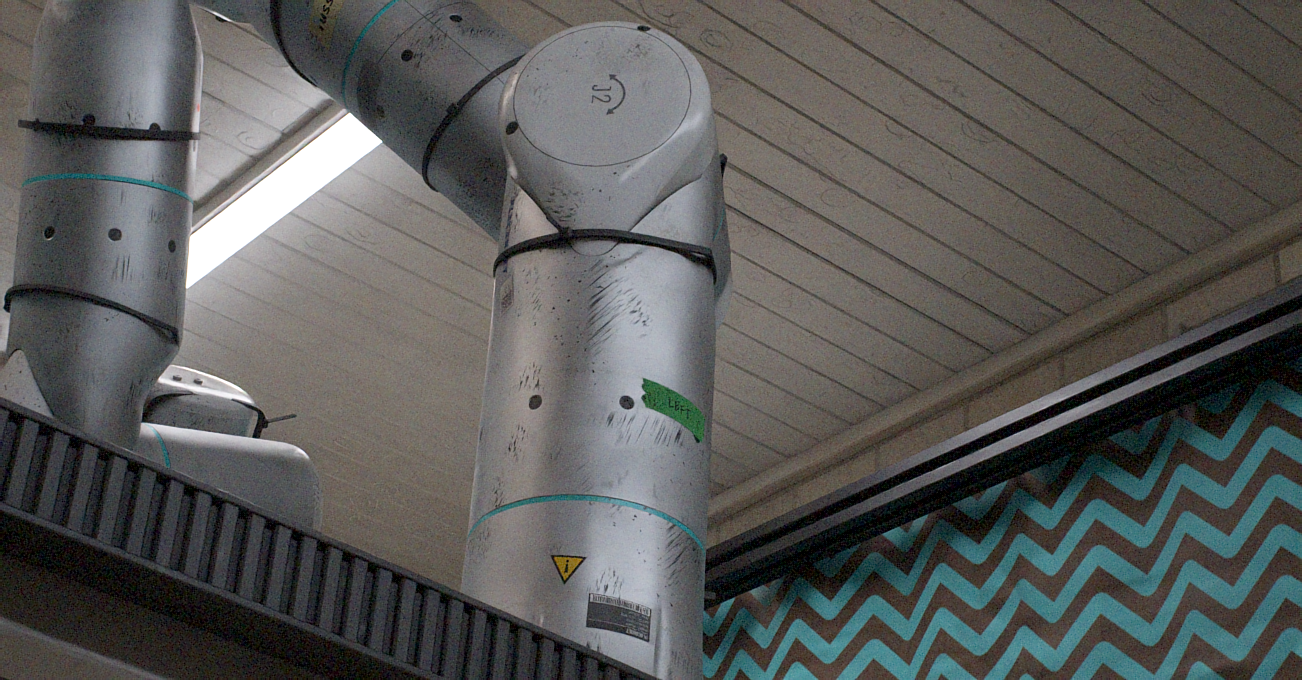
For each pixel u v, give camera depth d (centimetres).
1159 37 355.1
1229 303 393.8
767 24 356.7
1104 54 358.7
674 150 129.7
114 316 147.3
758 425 455.0
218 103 379.6
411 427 462.1
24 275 148.9
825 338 428.0
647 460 121.6
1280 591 187.4
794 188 390.8
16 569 91.9
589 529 118.5
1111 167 382.0
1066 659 200.9
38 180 149.5
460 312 427.2
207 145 389.4
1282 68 359.8
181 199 151.8
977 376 430.6
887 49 360.2
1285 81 362.2
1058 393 207.3
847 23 355.6
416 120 145.5
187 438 152.0
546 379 123.7
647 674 107.0
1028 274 408.3
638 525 119.4
